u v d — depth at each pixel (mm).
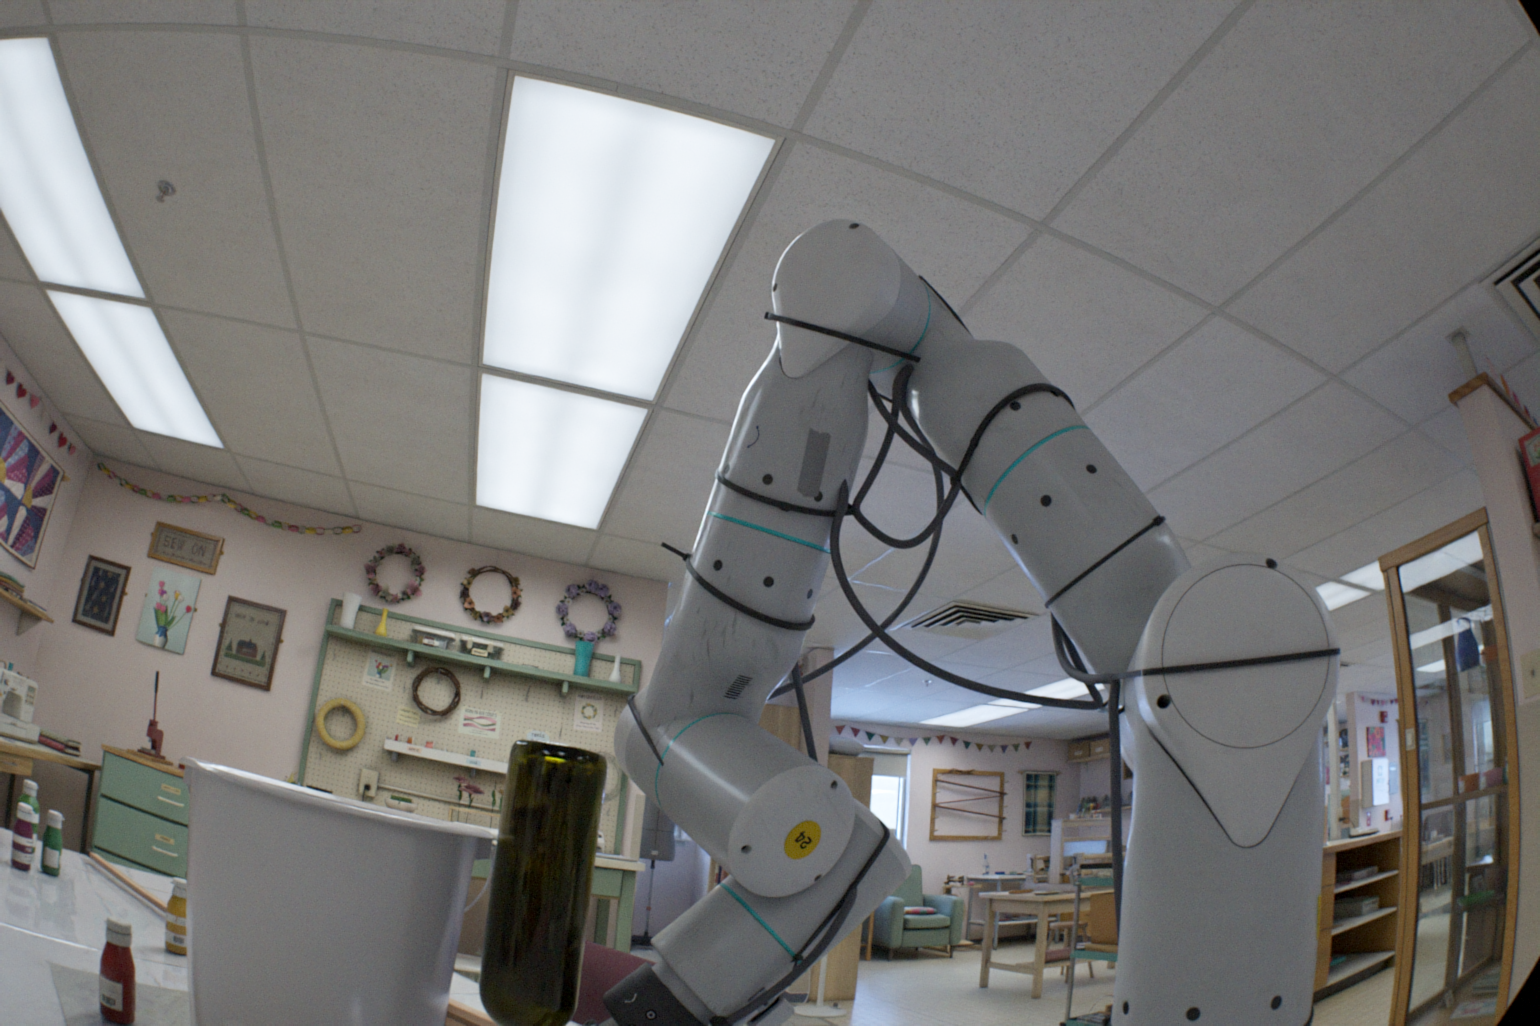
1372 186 1321
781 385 603
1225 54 1157
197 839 462
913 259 1863
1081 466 516
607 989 1097
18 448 2601
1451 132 1096
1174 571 482
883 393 700
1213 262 1688
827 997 4403
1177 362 2082
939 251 1825
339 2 1223
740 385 2456
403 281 2072
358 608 3655
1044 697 546
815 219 1775
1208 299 1813
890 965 5979
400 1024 463
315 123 1521
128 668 3146
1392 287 1588
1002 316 2018
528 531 3762
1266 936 295
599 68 1414
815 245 601
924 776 7911
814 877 519
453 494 3435
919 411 613
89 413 2962
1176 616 374
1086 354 2115
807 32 1307
